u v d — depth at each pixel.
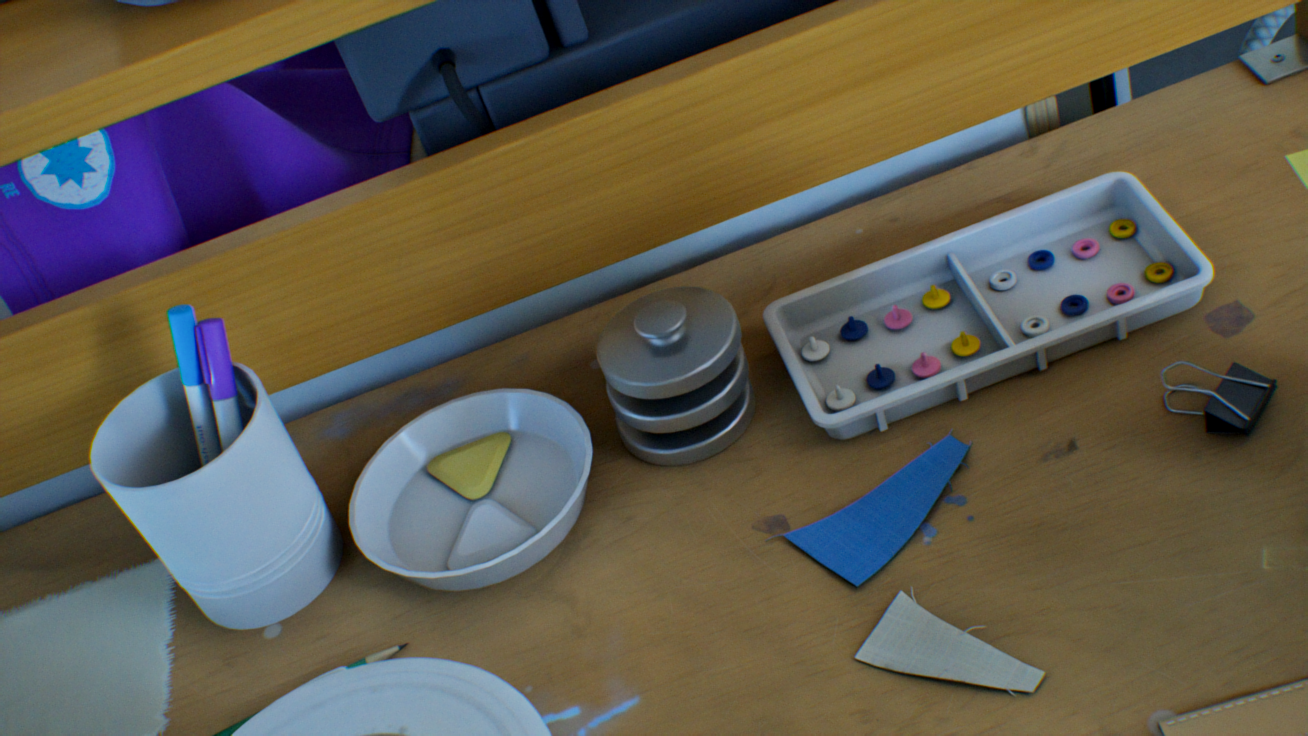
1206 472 0.746
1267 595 0.691
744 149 0.872
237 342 0.871
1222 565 0.708
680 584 0.783
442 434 0.889
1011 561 0.740
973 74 0.877
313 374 0.893
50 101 0.637
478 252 0.872
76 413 0.874
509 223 0.866
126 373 0.866
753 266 0.937
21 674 0.860
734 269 0.939
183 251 0.850
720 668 0.741
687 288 0.849
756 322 0.902
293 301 0.864
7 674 0.863
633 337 0.832
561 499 0.839
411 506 0.865
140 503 0.777
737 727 0.716
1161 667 0.681
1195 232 0.859
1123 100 1.540
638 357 0.820
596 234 0.882
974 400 0.816
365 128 1.026
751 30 0.964
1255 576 0.700
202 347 0.807
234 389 0.816
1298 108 0.907
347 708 0.639
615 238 0.886
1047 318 0.839
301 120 1.019
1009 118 0.977
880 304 0.880
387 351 0.974
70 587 0.899
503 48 0.935
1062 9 0.866
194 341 0.809
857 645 0.730
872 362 0.851
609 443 0.865
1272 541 0.710
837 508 0.790
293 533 0.819
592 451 0.831
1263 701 0.654
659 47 0.957
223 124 0.948
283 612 0.835
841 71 0.858
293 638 0.826
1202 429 0.764
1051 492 0.762
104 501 0.944
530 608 0.798
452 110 0.950
